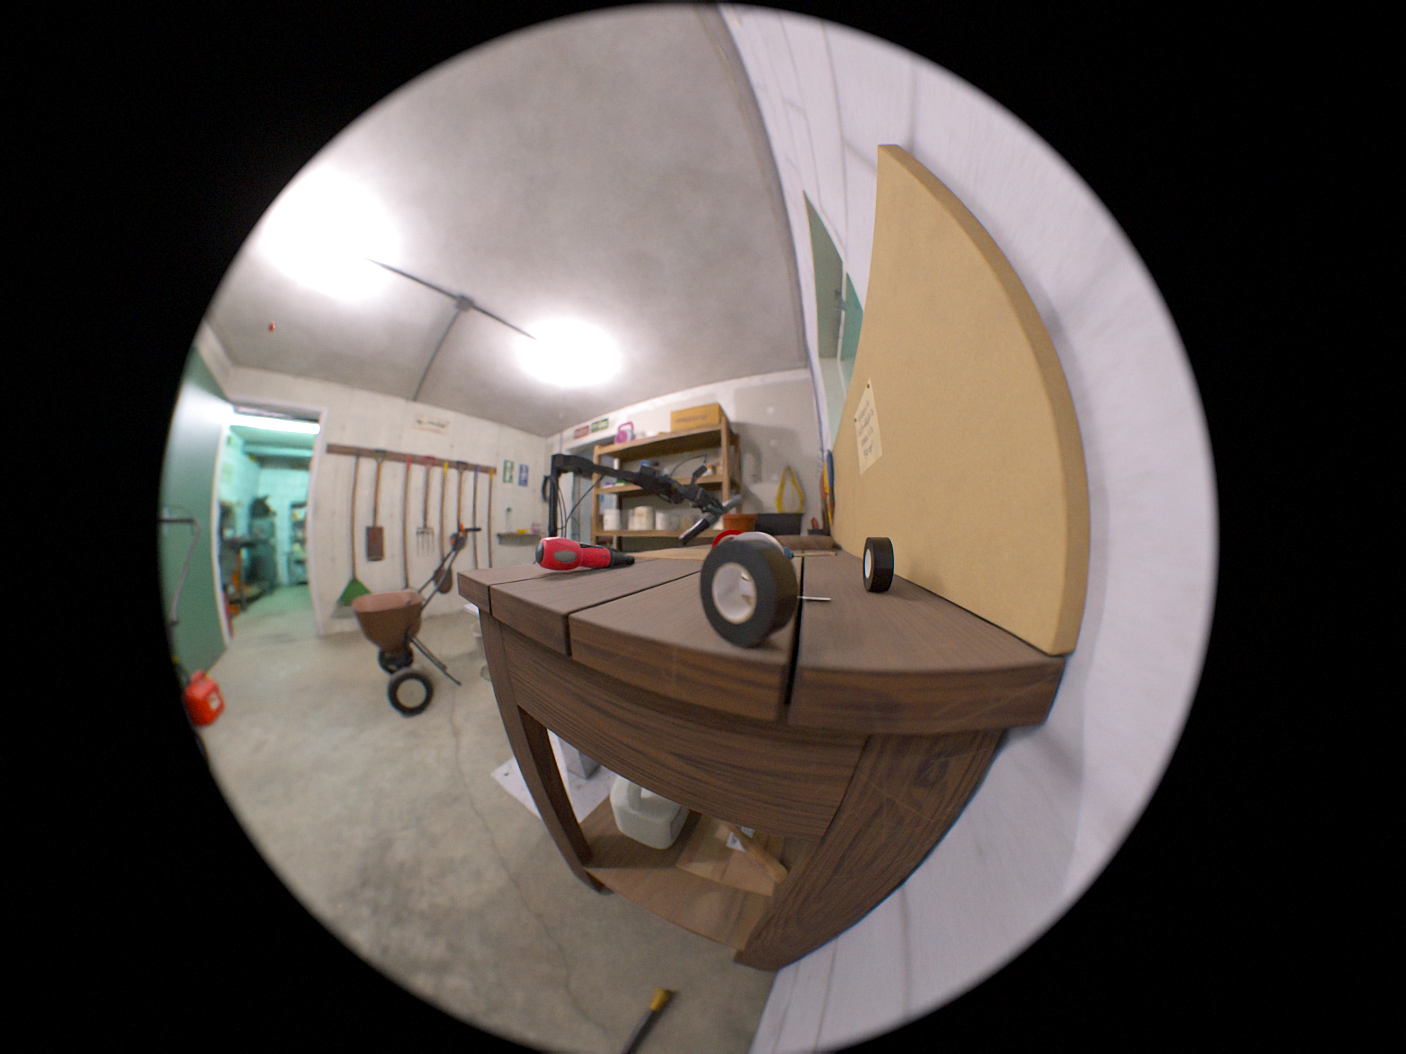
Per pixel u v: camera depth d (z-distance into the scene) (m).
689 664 0.118
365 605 0.764
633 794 0.346
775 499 1.909
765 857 0.275
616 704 0.168
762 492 2.015
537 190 0.393
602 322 1.323
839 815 0.093
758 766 0.120
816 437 1.803
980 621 0.096
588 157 0.311
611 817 0.408
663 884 0.245
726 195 0.518
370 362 0.884
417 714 0.700
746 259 0.860
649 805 0.356
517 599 0.191
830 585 0.244
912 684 0.072
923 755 0.077
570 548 0.326
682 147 0.312
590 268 0.882
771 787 0.115
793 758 0.111
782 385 1.899
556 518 0.709
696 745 0.139
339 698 0.493
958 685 0.062
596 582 0.272
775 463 1.960
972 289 0.056
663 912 0.183
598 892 0.266
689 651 0.118
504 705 0.277
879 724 0.077
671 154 0.340
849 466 0.571
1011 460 0.070
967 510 0.118
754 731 0.122
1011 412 0.063
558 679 0.201
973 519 0.111
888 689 0.077
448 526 2.145
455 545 1.201
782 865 0.270
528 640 0.221
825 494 1.062
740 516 1.039
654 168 0.396
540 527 3.324
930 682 0.069
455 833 0.293
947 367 0.111
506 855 0.298
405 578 1.645
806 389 1.811
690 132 0.252
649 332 1.469
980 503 0.102
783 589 0.103
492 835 0.342
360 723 0.459
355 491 1.209
